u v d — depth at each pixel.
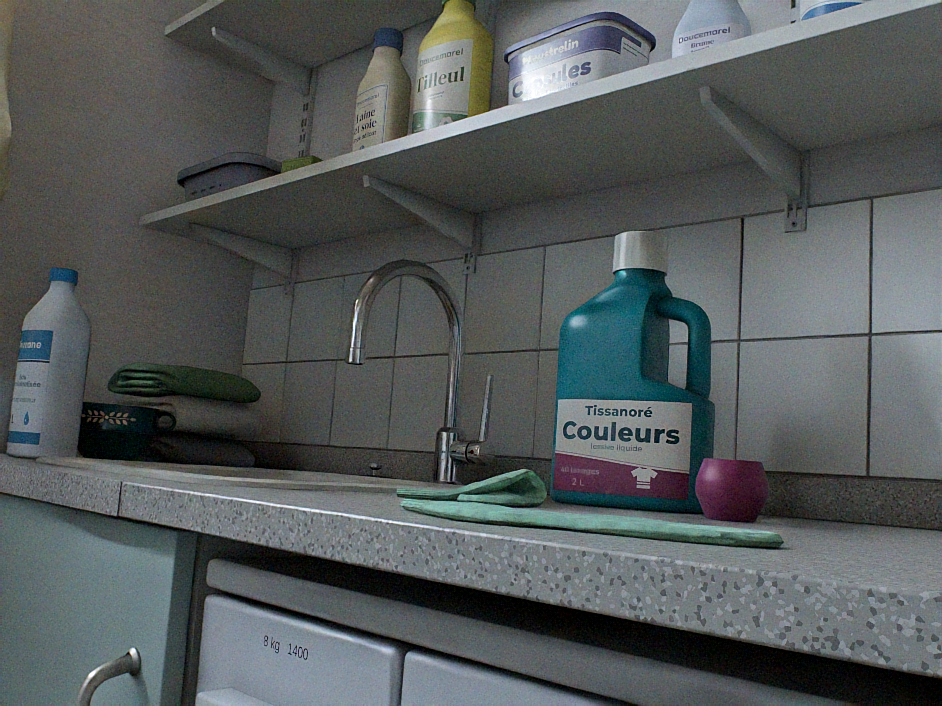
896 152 0.950
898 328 0.917
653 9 1.199
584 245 1.214
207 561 0.675
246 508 0.577
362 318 1.117
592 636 0.453
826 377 0.962
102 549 0.740
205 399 1.423
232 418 1.421
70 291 1.175
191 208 1.457
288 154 1.763
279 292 1.702
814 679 0.383
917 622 0.297
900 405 0.905
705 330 0.900
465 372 1.335
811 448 0.962
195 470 1.151
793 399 0.984
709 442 0.885
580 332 0.929
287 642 0.578
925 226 0.912
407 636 0.508
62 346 1.138
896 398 0.908
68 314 1.149
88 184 1.549
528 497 0.788
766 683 0.370
